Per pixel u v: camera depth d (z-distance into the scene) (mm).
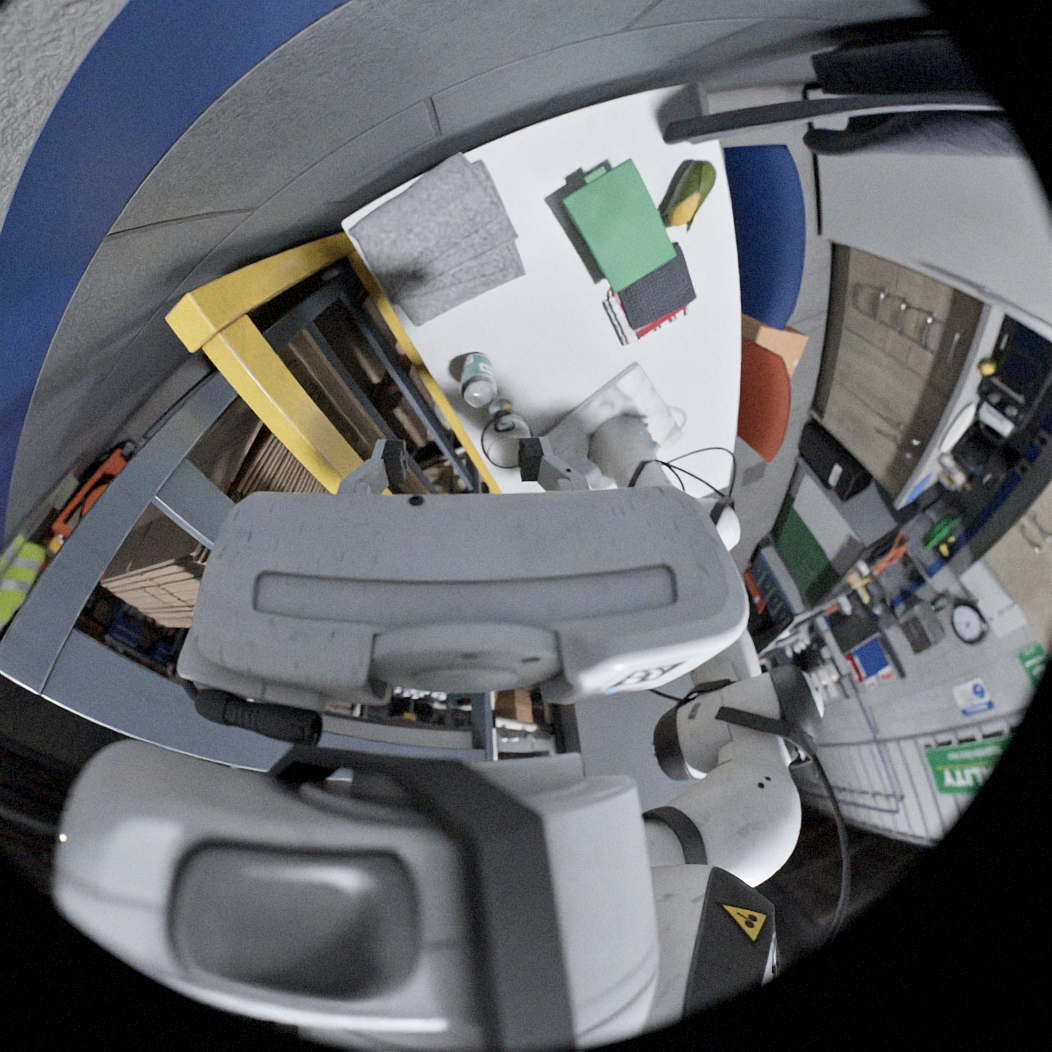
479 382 588
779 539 2356
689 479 933
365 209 510
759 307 608
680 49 237
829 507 1592
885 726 1054
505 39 156
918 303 636
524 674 91
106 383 412
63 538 1135
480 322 645
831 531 1591
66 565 146
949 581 777
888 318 825
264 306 1306
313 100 142
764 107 232
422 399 1173
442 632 75
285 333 518
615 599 95
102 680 136
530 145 447
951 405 567
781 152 352
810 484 1784
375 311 1043
